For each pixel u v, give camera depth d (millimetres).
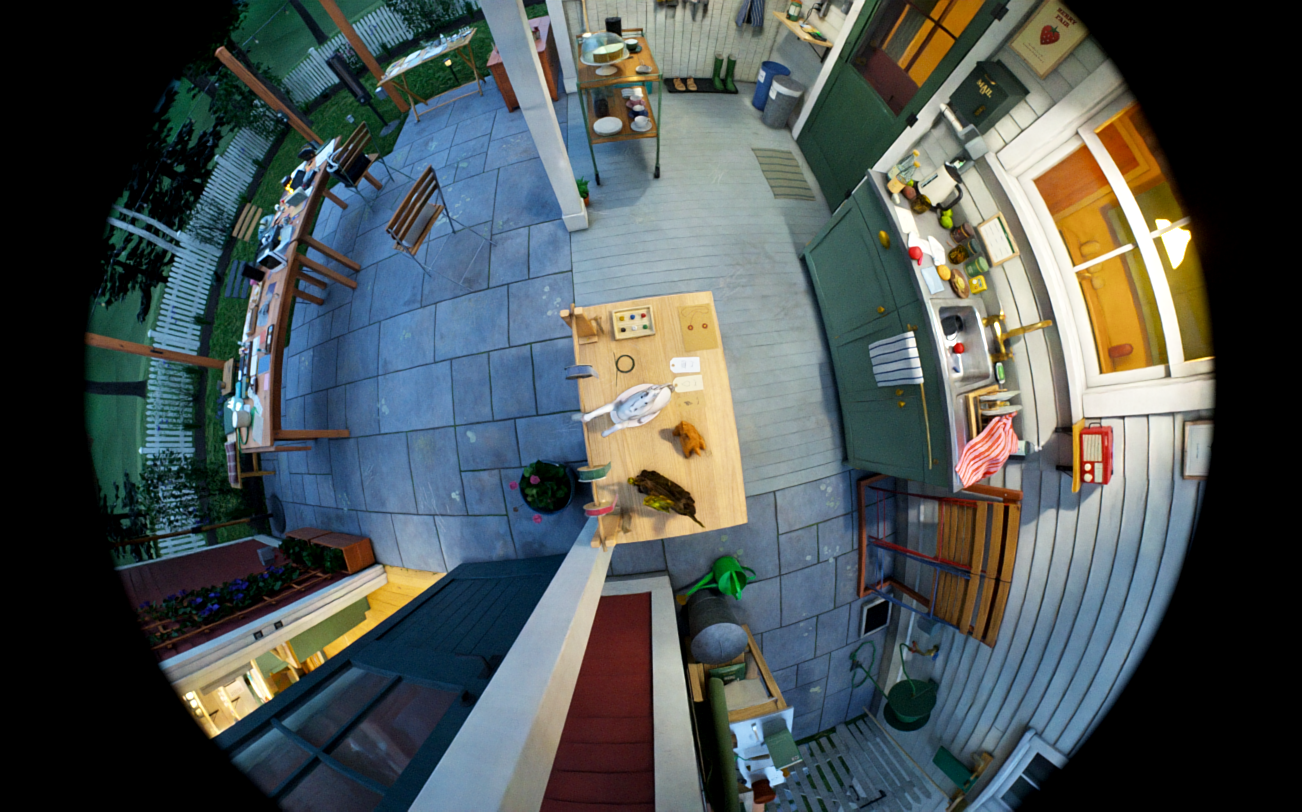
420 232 1371
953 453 795
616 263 1825
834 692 1423
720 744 527
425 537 1603
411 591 1541
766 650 1510
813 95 1513
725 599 1492
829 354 1757
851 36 885
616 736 513
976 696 523
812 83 1485
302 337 1787
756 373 1741
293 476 1622
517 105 1995
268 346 995
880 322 1185
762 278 1816
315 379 1737
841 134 1455
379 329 1787
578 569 811
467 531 1617
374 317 1797
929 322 866
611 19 984
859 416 1454
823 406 1717
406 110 2113
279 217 1158
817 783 838
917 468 1012
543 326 1776
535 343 1767
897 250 969
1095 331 902
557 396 1724
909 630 1254
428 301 1805
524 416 1714
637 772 381
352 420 1697
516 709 277
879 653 1462
